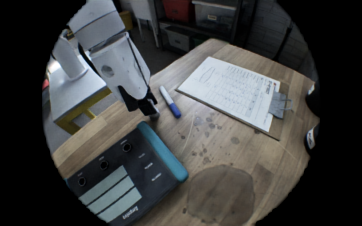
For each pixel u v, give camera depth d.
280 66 0.443
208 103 0.349
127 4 2.954
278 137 0.274
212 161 0.259
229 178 0.236
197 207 0.209
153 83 0.421
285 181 0.217
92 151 0.285
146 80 0.246
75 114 0.468
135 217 0.173
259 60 0.471
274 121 0.301
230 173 0.242
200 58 0.496
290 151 0.254
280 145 0.266
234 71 0.426
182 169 0.214
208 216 0.198
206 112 0.336
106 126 0.328
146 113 0.283
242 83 0.388
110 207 0.179
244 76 0.408
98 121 0.339
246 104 0.337
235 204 0.206
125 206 0.181
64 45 0.439
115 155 0.237
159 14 1.984
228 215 0.196
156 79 0.433
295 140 0.268
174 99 0.372
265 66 0.446
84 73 0.562
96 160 0.231
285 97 0.339
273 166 0.240
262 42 1.557
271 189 0.213
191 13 1.548
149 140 0.251
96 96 0.500
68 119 0.454
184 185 0.235
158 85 0.414
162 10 1.977
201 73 0.429
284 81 0.392
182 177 0.206
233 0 1.323
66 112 0.433
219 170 0.247
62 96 0.485
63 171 0.251
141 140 0.254
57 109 0.440
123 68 0.178
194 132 0.303
